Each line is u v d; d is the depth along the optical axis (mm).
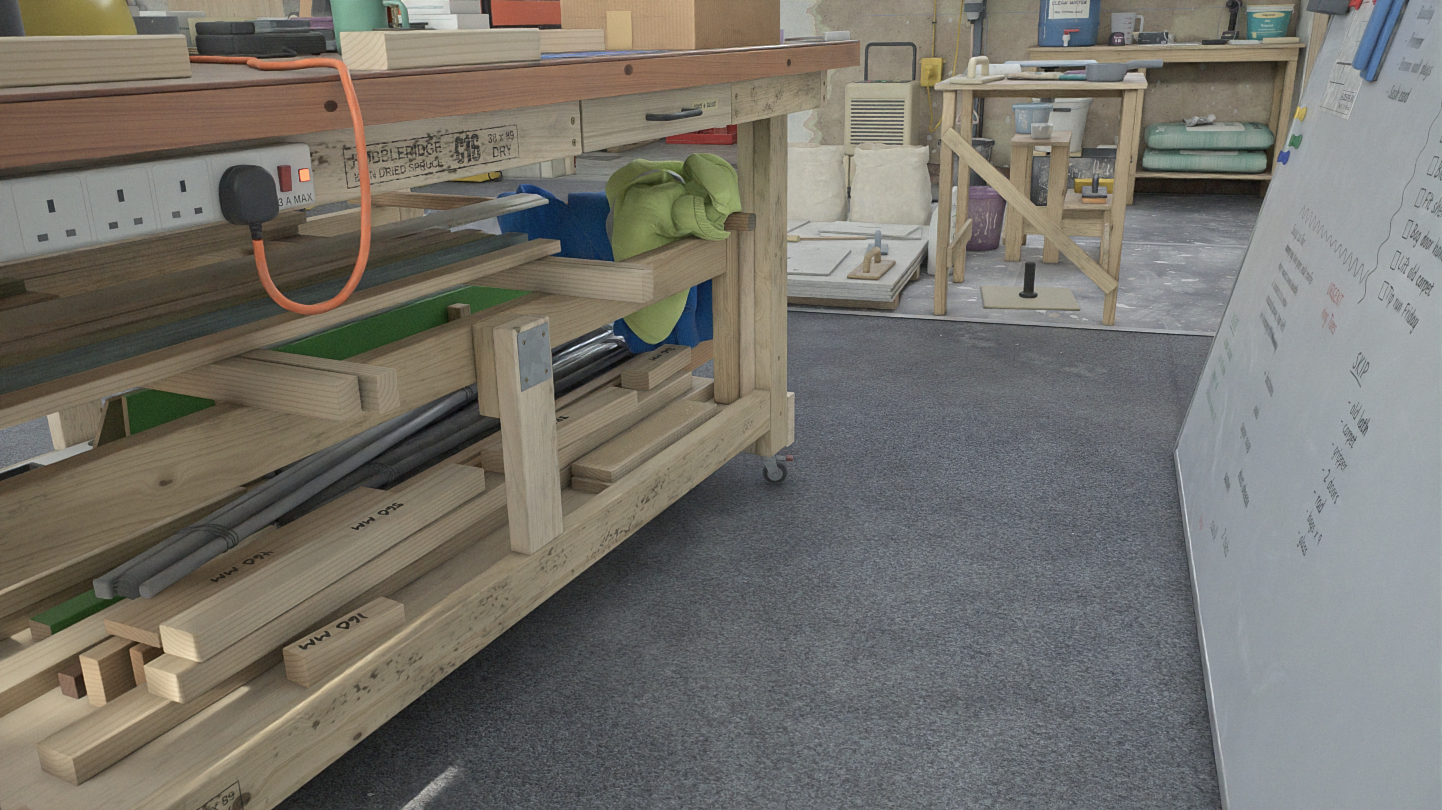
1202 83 6315
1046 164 6036
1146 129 6301
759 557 2218
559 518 1759
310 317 1417
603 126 1571
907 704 1736
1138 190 6592
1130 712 1708
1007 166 6771
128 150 906
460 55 1268
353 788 1571
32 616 1589
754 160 2304
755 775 1580
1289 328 1903
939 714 1710
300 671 1426
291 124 1046
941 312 3974
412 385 1531
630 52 1660
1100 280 3760
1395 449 1248
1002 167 6788
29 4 1216
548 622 1993
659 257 2089
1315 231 1922
